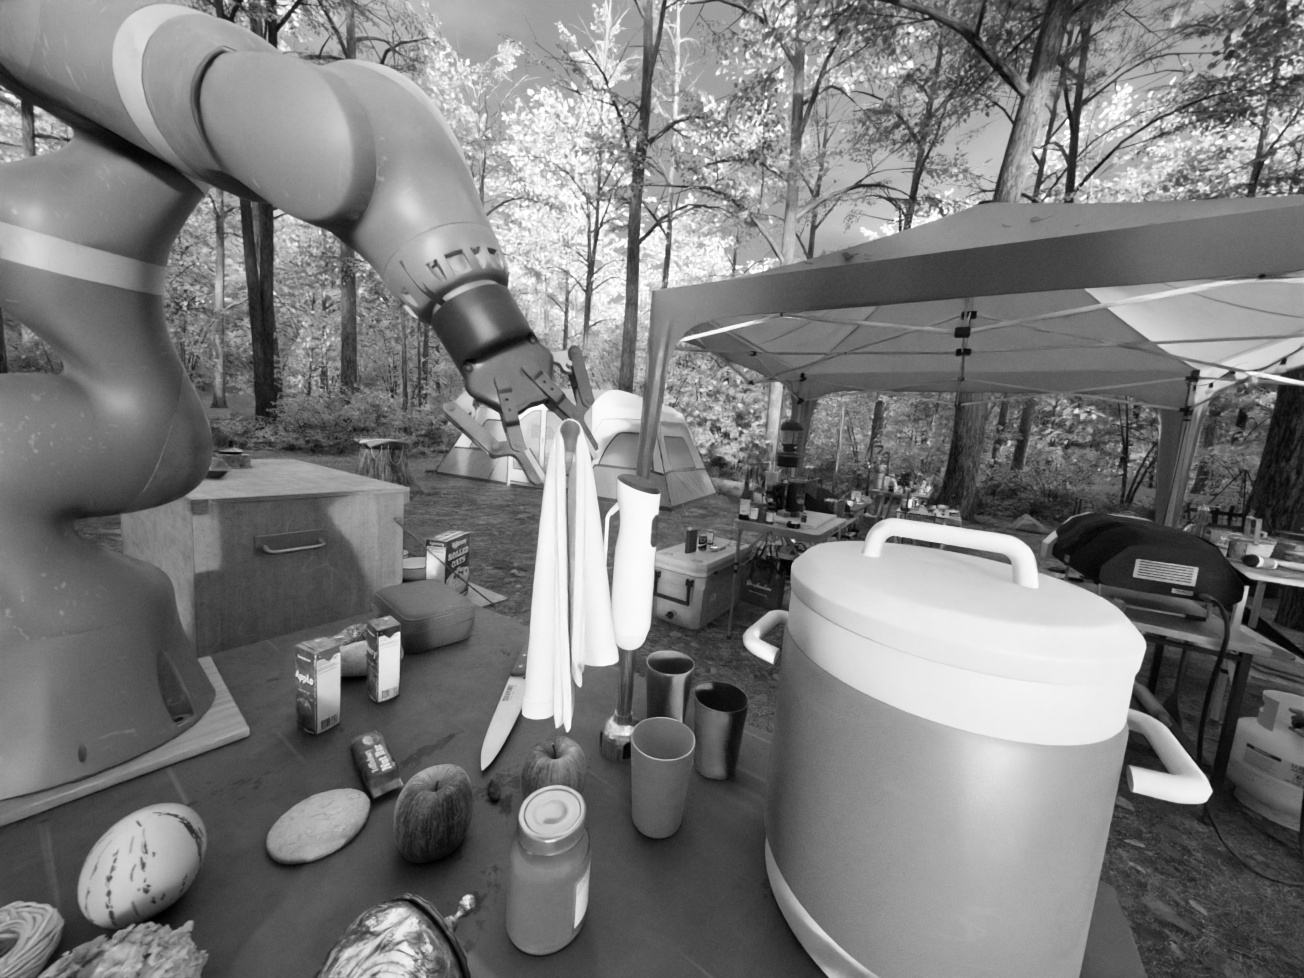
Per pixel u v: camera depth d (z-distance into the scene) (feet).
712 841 1.634
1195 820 5.616
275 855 1.435
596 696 2.465
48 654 1.617
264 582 3.172
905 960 1.089
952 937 1.046
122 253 1.580
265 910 1.300
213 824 1.551
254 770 1.792
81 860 1.399
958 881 1.032
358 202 1.080
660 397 8.341
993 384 13.533
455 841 1.486
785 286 6.962
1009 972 1.034
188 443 1.919
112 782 1.667
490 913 1.338
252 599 3.128
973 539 1.312
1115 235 4.975
